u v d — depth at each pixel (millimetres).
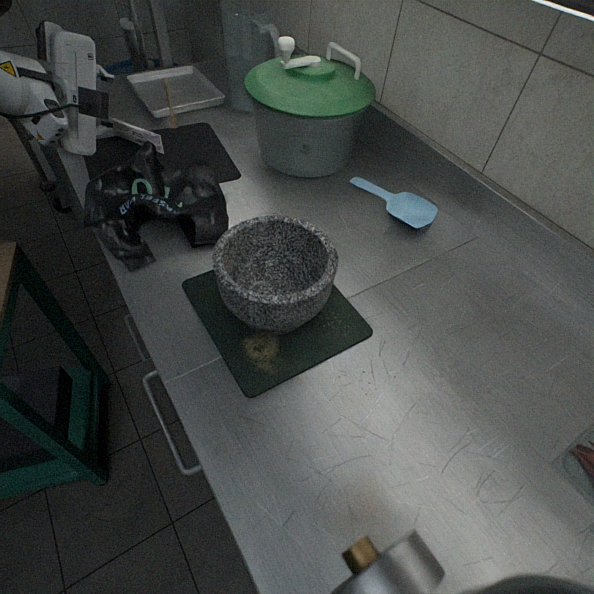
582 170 594
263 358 572
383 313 645
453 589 421
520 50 604
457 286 693
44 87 638
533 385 579
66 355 1555
